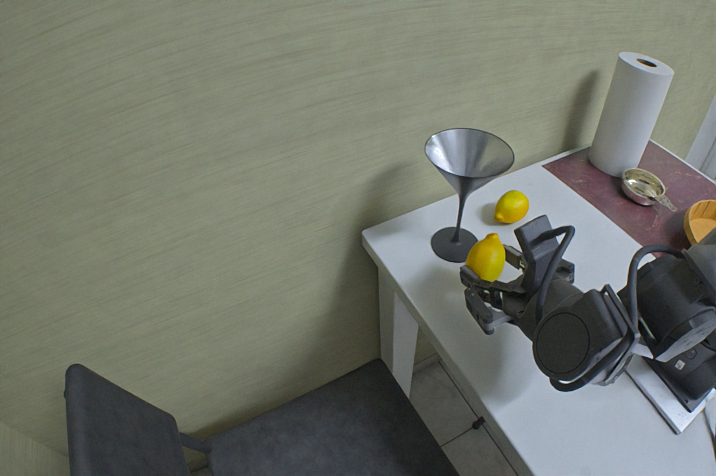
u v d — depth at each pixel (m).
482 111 0.601
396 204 0.652
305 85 0.443
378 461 0.619
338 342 0.860
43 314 0.457
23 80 0.286
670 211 0.607
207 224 0.506
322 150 0.516
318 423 0.676
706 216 0.580
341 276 0.710
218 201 0.492
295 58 0.415
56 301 0.457
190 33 0.345
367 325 0.868
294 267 0.638
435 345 0.493
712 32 0.789
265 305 0.666
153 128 0.390
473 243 0.583
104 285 0.483
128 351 0.583
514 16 0.501
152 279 0.518
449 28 0.473
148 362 0.622
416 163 0.611
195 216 0.489
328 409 0.695
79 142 0.355
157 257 0.499
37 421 0.580
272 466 0.620
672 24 0.681
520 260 0.457
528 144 0.713
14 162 0.327
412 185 0.640
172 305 0.567
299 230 0.591
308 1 0.377
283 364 0.819
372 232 0.621
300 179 0.531
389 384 0.723
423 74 0.506
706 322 0.223
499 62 0.548
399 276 0.554
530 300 0.367
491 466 0.972
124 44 0.319
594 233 0.585
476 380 0.433
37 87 0.298
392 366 0.845
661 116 0.930
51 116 0.323
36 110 0.310
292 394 0.931
